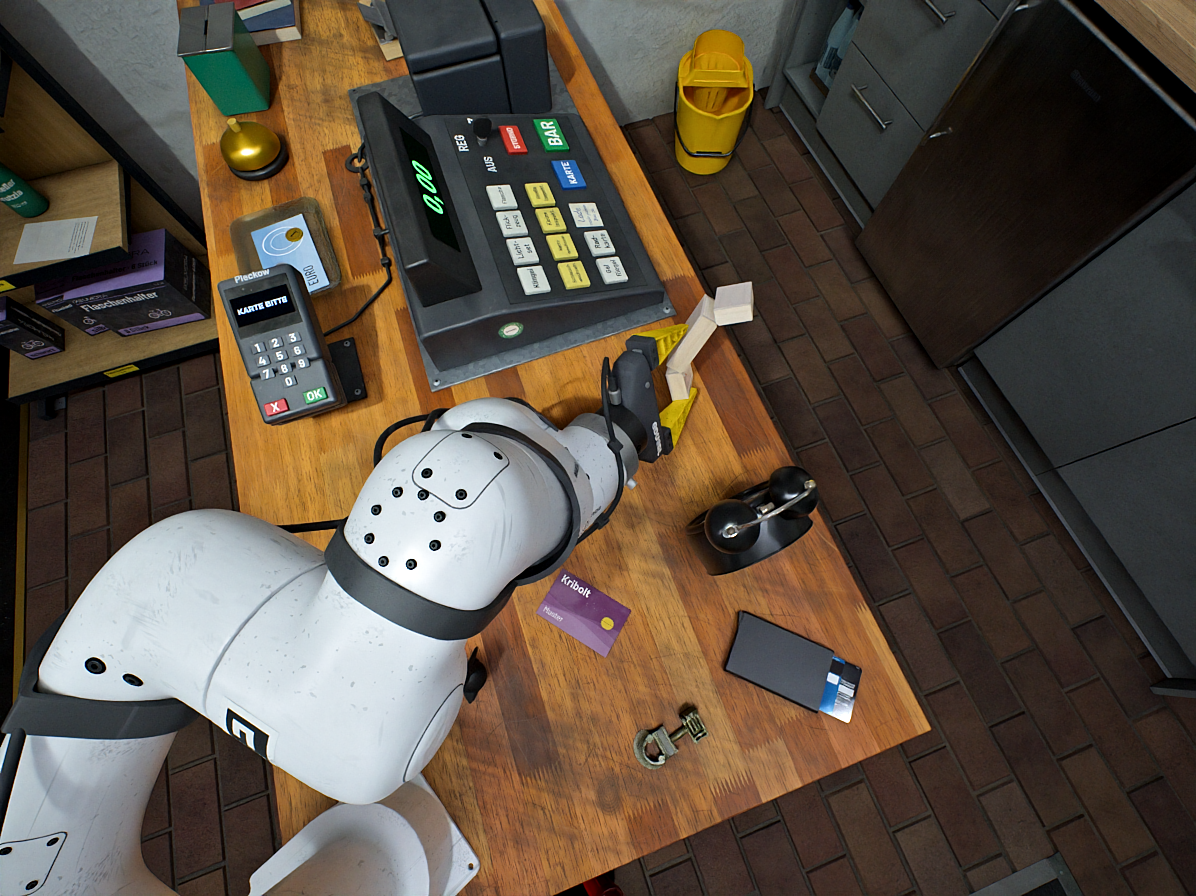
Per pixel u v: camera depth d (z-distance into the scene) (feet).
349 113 2.602
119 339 5.241
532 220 2.082
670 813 1.572
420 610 0.627
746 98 6.027
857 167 5.742
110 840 0.846
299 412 1.749
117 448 5.328
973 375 5.433
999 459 5.256
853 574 4.854
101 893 0.827
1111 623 4.711
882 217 5.466
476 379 2.084
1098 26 3.314
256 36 2.742
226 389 2.075
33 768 0.715
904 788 4.261
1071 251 3.860
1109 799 4.226
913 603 4.760
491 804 1.583
